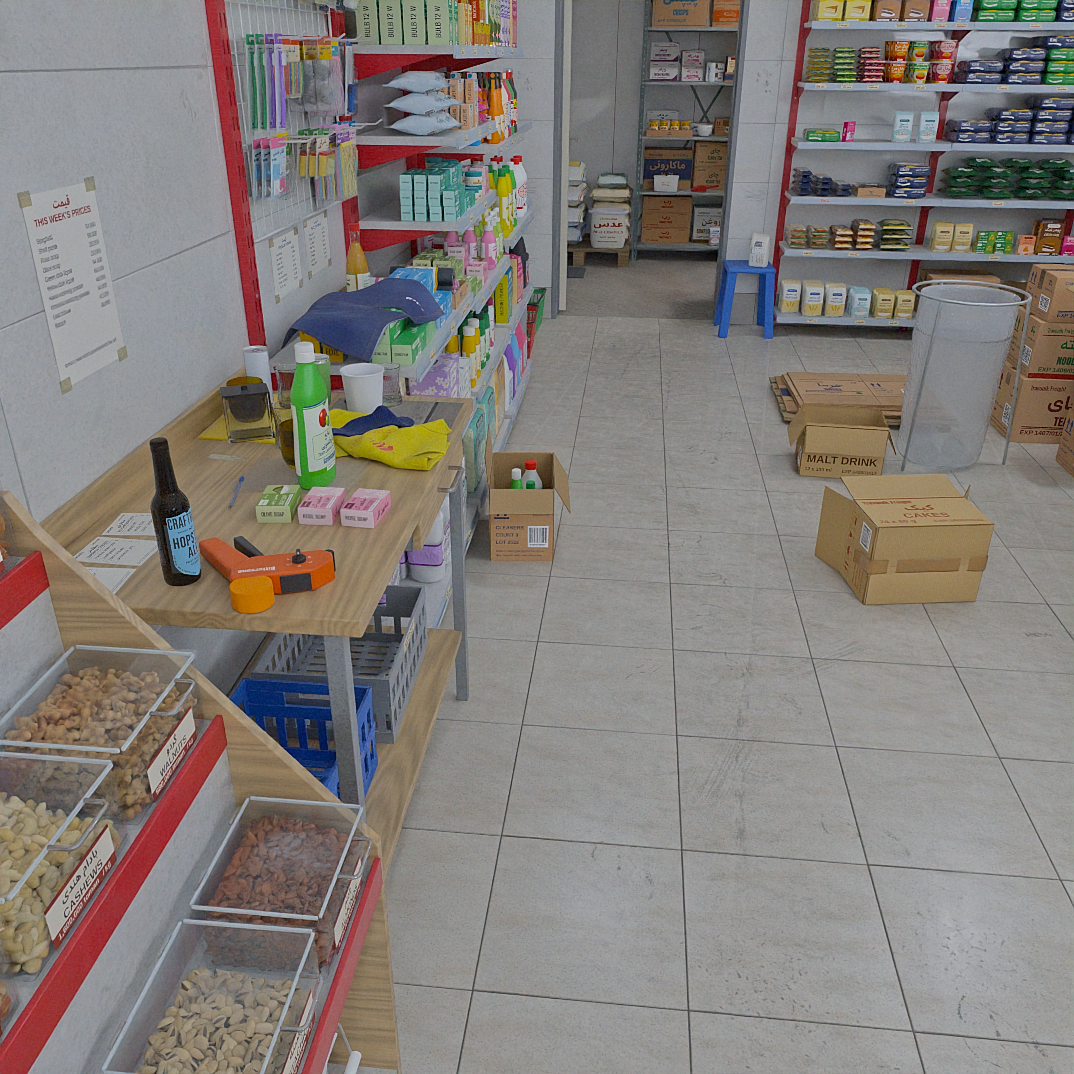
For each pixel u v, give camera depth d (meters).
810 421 4.167
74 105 1.554
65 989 0.920
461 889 2.027
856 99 5.628
